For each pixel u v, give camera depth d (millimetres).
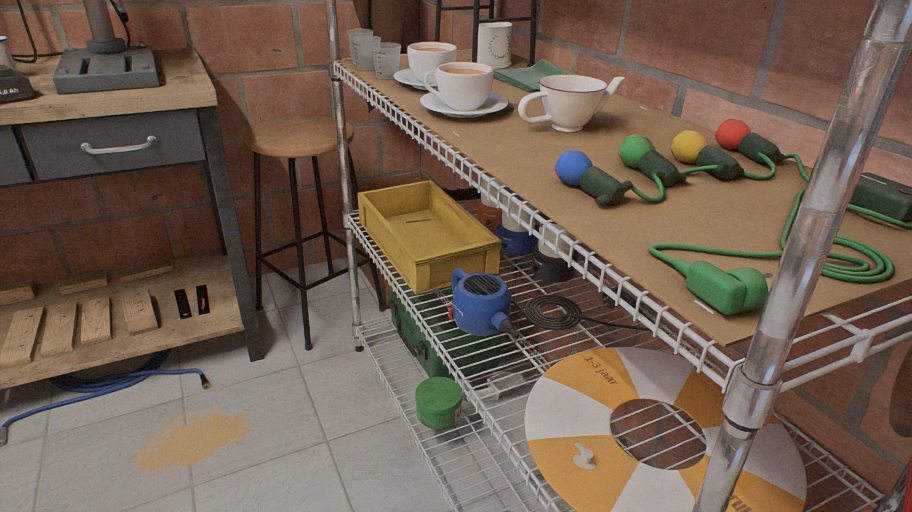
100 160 1295
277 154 1526
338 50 1331
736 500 791
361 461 1424
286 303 1986
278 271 1775
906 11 304
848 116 337
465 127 925
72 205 1756
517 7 1413
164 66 1493
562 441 877
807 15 794
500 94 1099
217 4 1678
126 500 1320
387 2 1723
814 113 812
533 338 1683
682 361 1040
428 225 1461
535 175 761
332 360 1740
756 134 819
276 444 1463
